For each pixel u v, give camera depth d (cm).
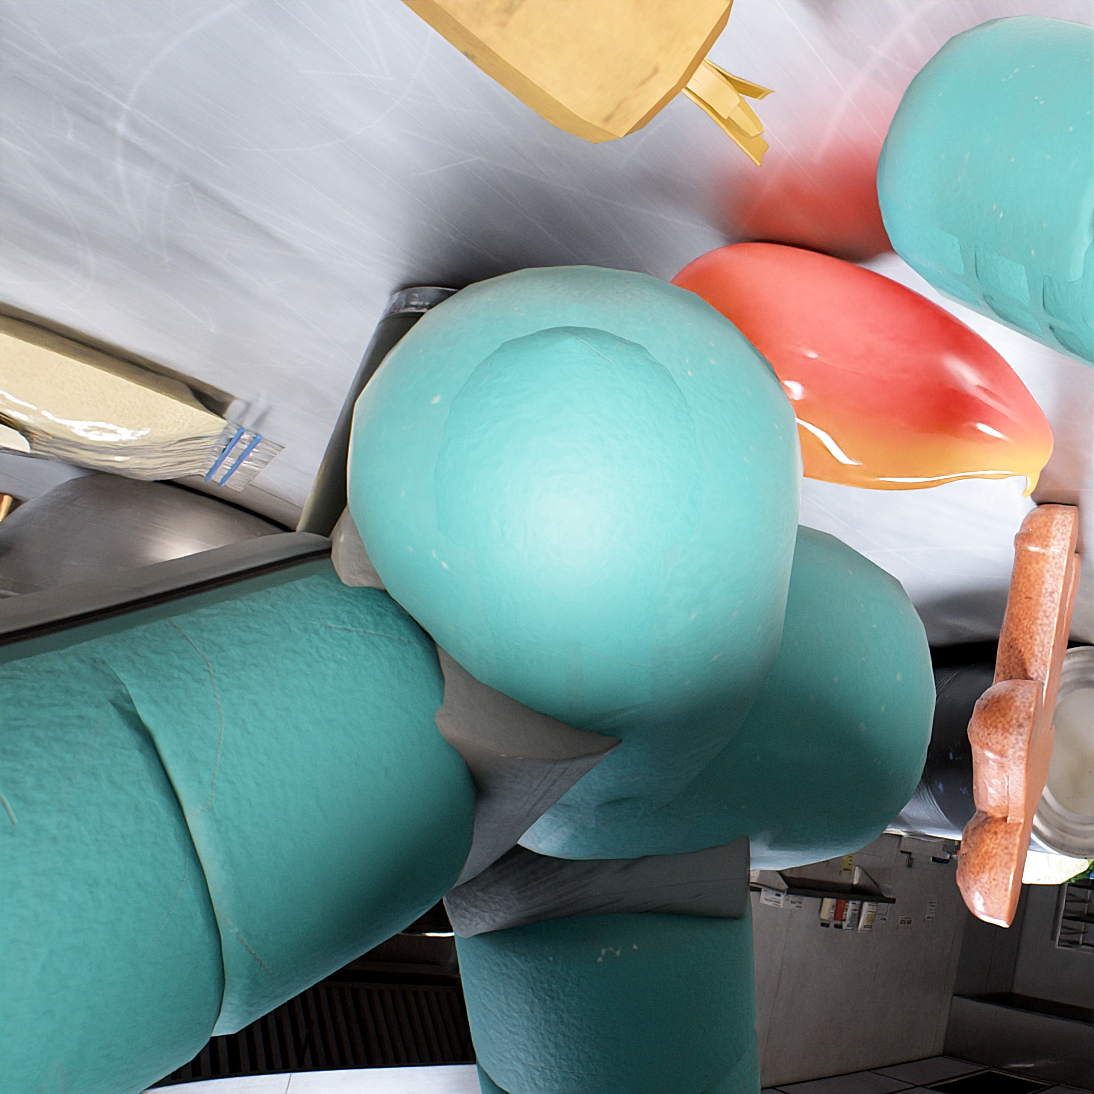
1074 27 7.5
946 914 821.3
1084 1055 778.5
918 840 716.7
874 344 17.5
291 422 38.7
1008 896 29.2
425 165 19.0
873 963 716.6
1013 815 30.0
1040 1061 787.7
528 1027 5.9
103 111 18.1
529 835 5.5
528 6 10.5
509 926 6.0
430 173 19.3
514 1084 6.1
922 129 7.5
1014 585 31.6
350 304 26.2
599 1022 6.0
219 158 19.5
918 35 14.3
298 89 16.8
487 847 5.3
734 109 13.4
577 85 11.5
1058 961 940.6
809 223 19.5
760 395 5.3
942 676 54.6
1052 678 31.6
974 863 29.6
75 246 25.0
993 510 33.8
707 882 6.3
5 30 16.0
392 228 21.7
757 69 15.4
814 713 6.3
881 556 41.5
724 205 19.3
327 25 15.0
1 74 17.4
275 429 40.3
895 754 6.9
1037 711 28.1
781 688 6.2
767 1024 599.2
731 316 17.9
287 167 19.6
